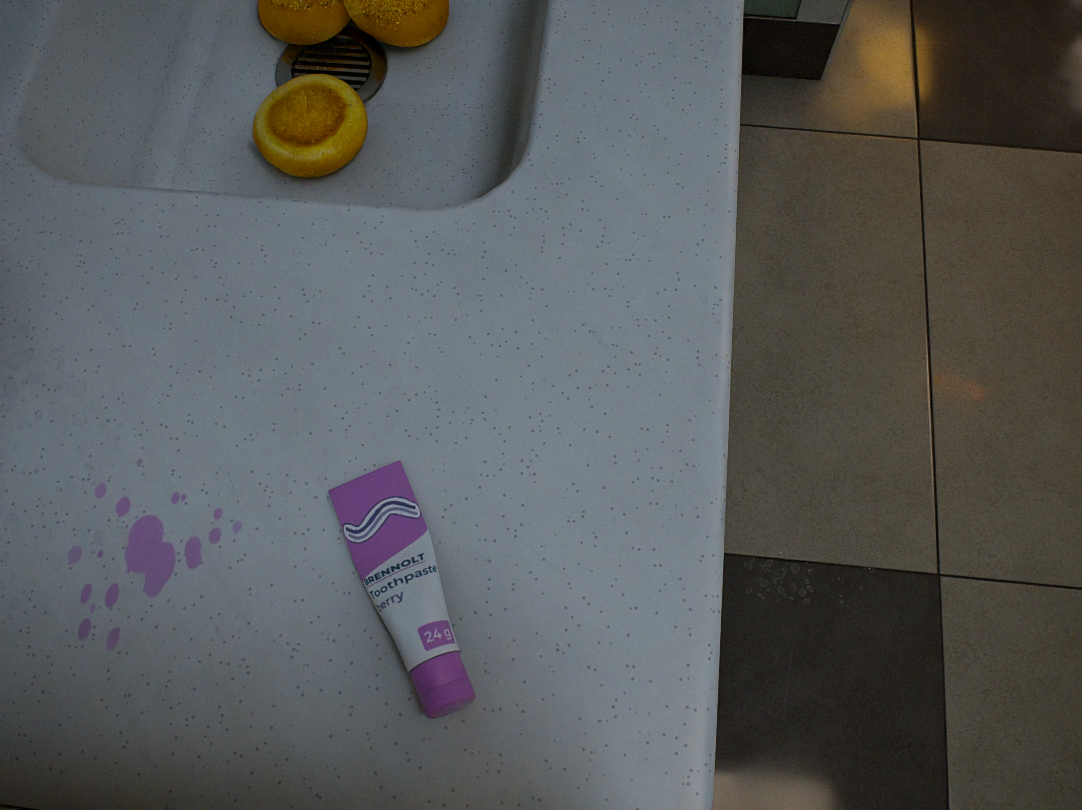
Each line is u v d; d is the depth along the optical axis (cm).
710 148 50.0
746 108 131.4
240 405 45.2
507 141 64.5
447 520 42.9
